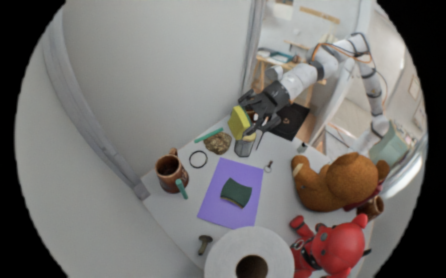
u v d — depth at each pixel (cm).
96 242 6.4
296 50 173.6
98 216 9.8
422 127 56.1
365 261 20.1
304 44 160.5
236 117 37.6
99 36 16.1
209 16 31.3
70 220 5.3
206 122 59.6
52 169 6.2
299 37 158.8
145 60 26.6
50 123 8.5
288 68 152.6
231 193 40.1
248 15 41.3
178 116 44.7
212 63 43.2
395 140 96.1
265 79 236.9
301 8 128.3
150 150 42.4
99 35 16.0
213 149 53.8
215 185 44.3
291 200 42.2
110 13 14.8
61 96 13.6
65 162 9.2
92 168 16.8
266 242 16.1
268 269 13.4
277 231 35.5
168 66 32.1
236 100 70.0
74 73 15.9
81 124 18.9
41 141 5.7
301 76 32.4
